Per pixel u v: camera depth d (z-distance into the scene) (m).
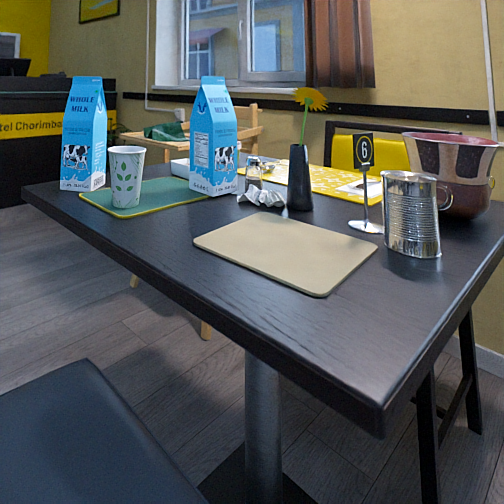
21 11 4.350
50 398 0.643
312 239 0.608
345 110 1.788
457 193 0.696
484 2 1.430
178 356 1.387
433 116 1.520
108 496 0.492
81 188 0.866
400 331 0.390
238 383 1.266
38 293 1.786
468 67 1.458
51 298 1.746
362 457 1.019
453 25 1.506
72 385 0.671
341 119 1.812
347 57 1.706
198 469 0.982
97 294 1.784
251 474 0.773
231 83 2.632
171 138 1.682
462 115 1.449
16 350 1.407
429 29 1.568
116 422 0.601
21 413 0.615
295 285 0.468
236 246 0.578
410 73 1.607
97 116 0.900
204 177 0.852
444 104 1.506
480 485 0.951
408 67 1.614
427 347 0.372
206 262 0.534
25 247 2.275
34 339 1.468
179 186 0.908
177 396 1.210
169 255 0.554
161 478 0.517
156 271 0.513
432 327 0.397
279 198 0.810
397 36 1.657
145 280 0.528
